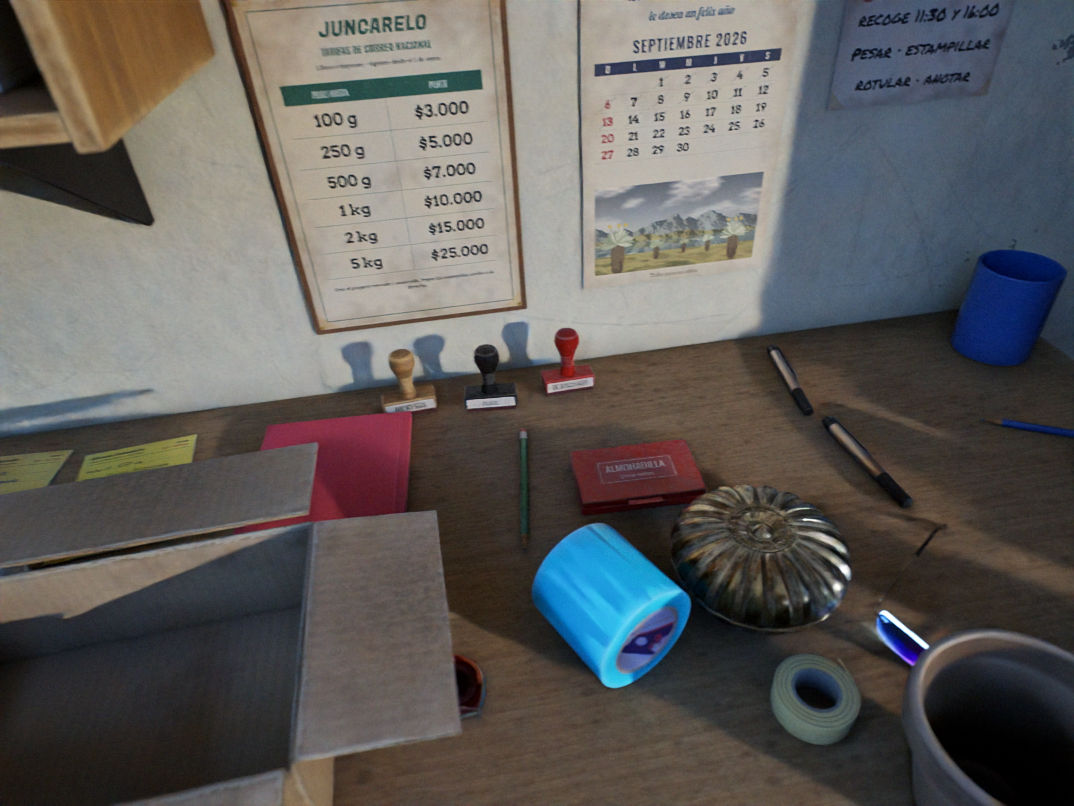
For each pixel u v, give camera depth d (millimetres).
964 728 422
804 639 508
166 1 482
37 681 504
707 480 648
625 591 452
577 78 644
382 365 787
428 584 457
